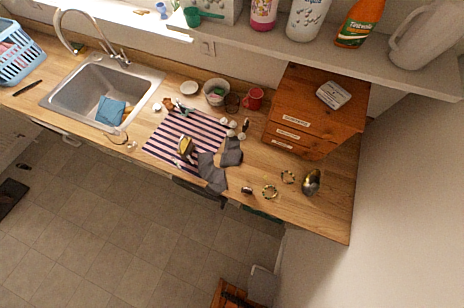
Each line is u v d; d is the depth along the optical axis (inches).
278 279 49.33
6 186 66.35
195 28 21.35
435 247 15.40
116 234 59.21
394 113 27.05
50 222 61.02
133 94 48.99
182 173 30.97
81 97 44.13
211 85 37.52
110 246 57.75
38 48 43.11
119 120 44.44
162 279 53.88
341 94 20.70
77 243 58.22
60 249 57.55
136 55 40.99
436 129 19.33
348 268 24.66
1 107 58.95
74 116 36.19
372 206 24.48
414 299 15.52
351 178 30.25
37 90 39.36
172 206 62.77
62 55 44.07
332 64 18.55
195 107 36.91
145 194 64.63
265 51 20.01
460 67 19.23
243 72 34.11
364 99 22.00
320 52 19.34
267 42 20.13
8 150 66.23
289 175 30.60
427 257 15.72
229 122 35.26
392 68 18.21
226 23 21.41
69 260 56.24
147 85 42.17
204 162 31.55
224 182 29.65
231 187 29.85
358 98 22.08
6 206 63.31
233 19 20.73
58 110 36.86
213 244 57.65
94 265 55.60
